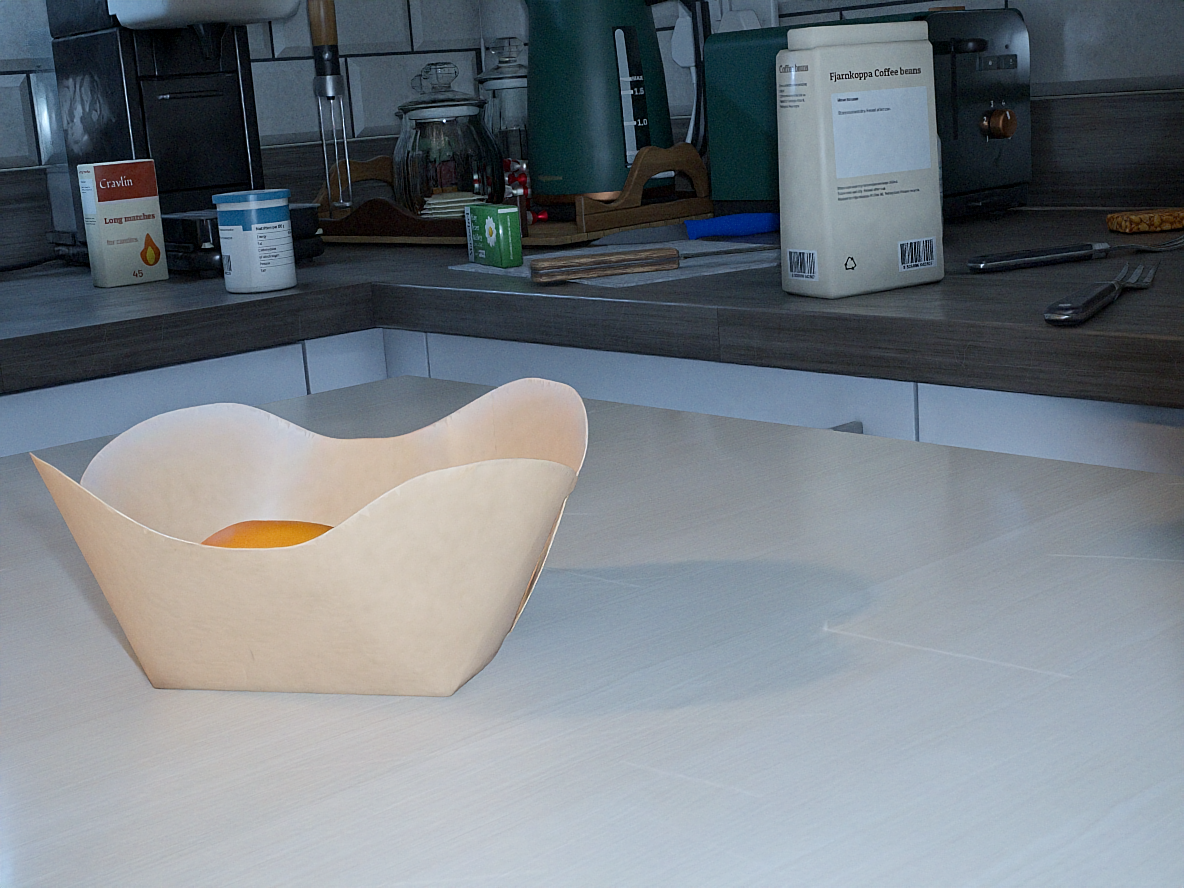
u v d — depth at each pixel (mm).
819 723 453
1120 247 1172
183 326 1266
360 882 380
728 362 1109
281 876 386
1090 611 528
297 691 507
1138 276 1029
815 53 1029
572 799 416
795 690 479
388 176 1965
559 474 487
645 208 1617
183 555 463
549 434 550
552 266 1246
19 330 1217
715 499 705
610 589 589
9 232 1783
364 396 1021
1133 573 563
